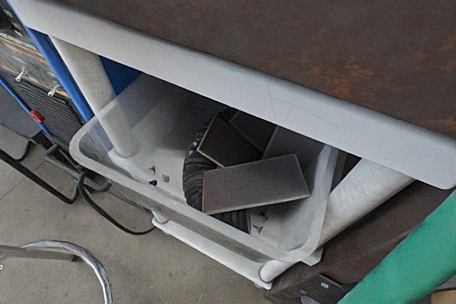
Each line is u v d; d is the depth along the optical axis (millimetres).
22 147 1122
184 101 580
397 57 112
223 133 429
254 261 757
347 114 163
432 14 95
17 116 716
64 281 814
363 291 138
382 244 238
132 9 164
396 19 102
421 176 171
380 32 108
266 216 406
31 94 505
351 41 116
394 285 121
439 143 148
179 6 146
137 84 532
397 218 229
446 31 97
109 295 564
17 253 585
